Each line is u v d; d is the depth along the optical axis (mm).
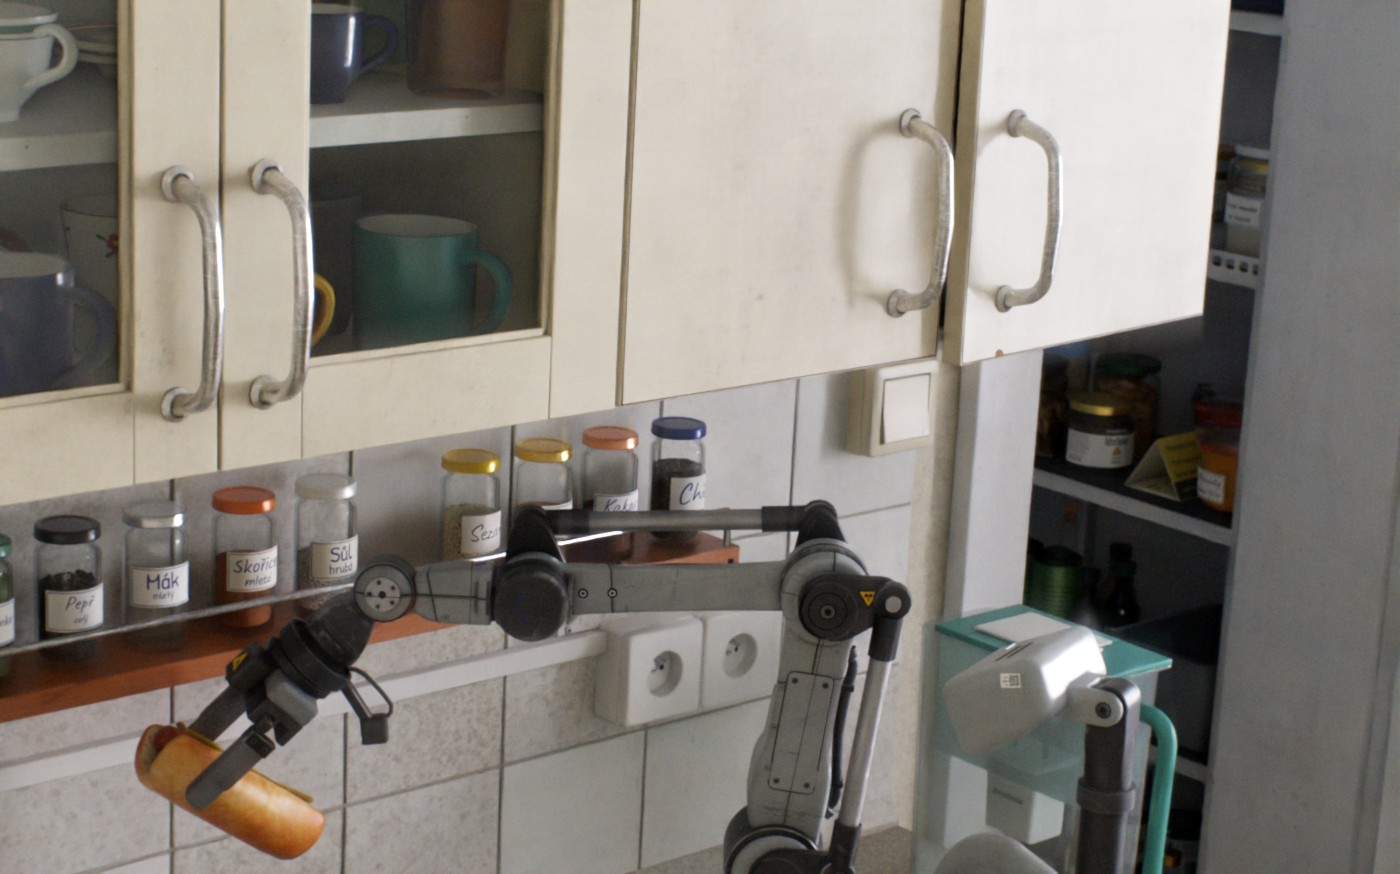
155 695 2054
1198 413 3672
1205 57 2161
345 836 2202
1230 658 3366
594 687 2343
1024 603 3768
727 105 1848
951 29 1971
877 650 1875
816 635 1892
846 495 2493
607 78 1775
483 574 1908
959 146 1996
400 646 2195
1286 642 3299
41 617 1934
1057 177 1992
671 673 2360
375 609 1904
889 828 2615
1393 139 3097
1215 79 2176
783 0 1860
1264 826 3360
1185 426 3831
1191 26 2139
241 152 1609
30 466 1564
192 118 1582
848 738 2567
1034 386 2620
